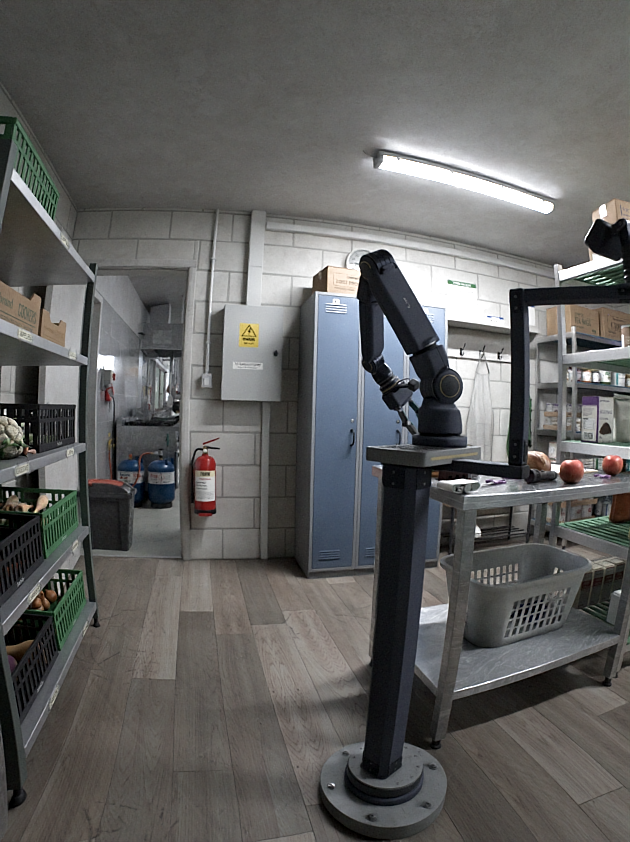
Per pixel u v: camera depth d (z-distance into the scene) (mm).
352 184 2620
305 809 924
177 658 1708
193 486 3032
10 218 1050
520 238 3240
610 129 1638
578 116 1597
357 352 2811
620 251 723
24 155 946
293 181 2597
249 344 2979
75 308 2629
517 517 3716
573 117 1612
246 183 2614
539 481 1351
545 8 1110
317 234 3172
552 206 2479
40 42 1246
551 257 3555
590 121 1613
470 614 1465
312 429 2753
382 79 1563
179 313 8013
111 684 1427
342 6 1164
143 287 5822
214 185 2622
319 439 2766
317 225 3194
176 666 1642
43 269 1568
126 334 5396
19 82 1414
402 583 925
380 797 903
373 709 962
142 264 2880
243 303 3082
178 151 2161
